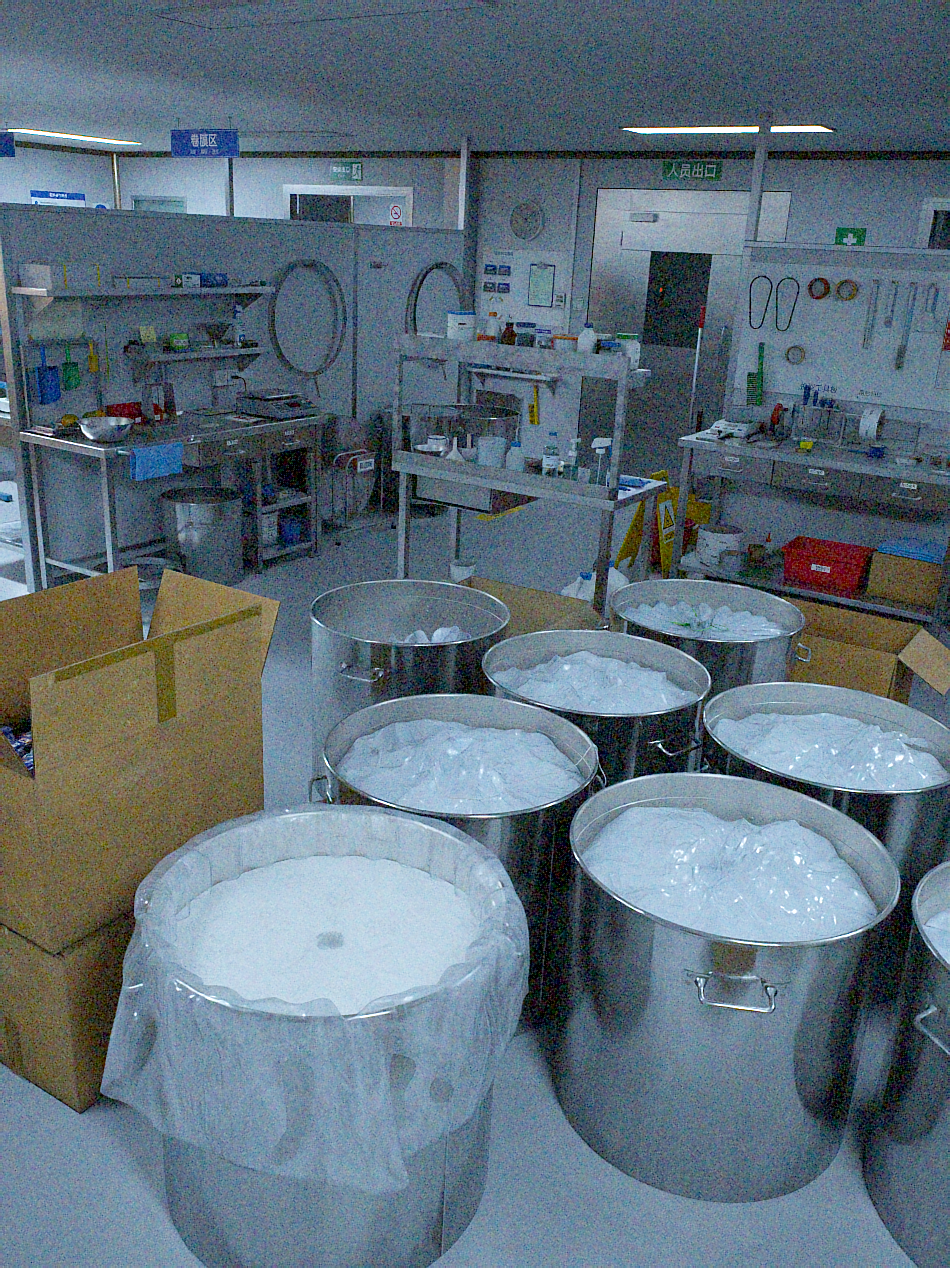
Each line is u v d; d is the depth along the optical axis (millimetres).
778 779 2534
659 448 8425
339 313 6735
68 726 2009
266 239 6091
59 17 3770
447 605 3818
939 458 4955
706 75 4342
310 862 2268
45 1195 2060
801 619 3609
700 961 1944
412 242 7174
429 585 3814
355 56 4294
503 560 6296
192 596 2569
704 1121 2051
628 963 2034
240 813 2475
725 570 5587
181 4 3447
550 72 4458
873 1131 2156
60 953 2124
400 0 3188
